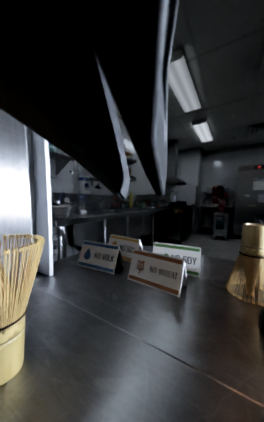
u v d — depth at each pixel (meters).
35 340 0.171
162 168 0.063
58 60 0.052
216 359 0.153
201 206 5.233
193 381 0.135
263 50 1.887
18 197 0.243
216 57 1.993
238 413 0.117
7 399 0.123
